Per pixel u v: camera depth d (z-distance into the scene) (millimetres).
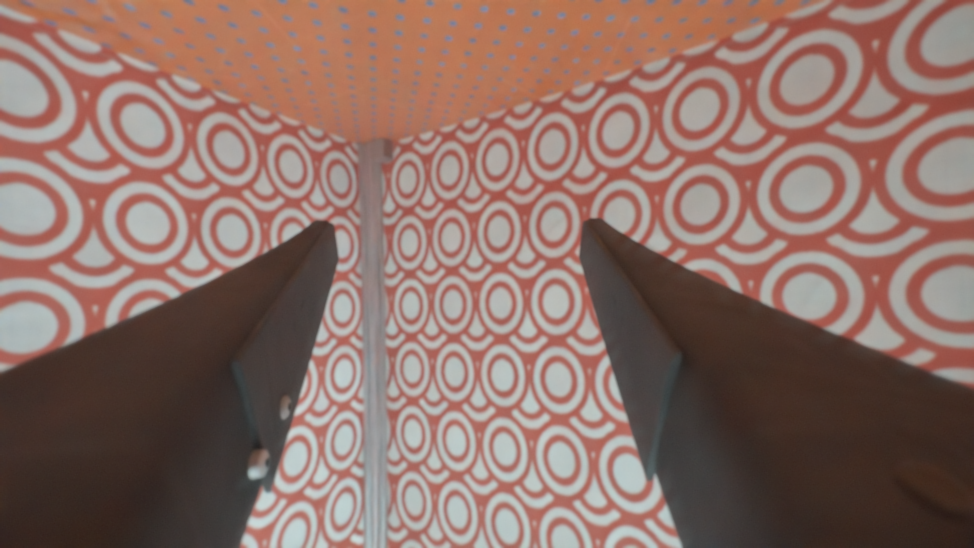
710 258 555
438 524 770
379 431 816
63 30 519
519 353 688
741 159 540
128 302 547
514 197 693
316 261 98
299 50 531
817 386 59
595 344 626
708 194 556
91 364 63
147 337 68
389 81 602
